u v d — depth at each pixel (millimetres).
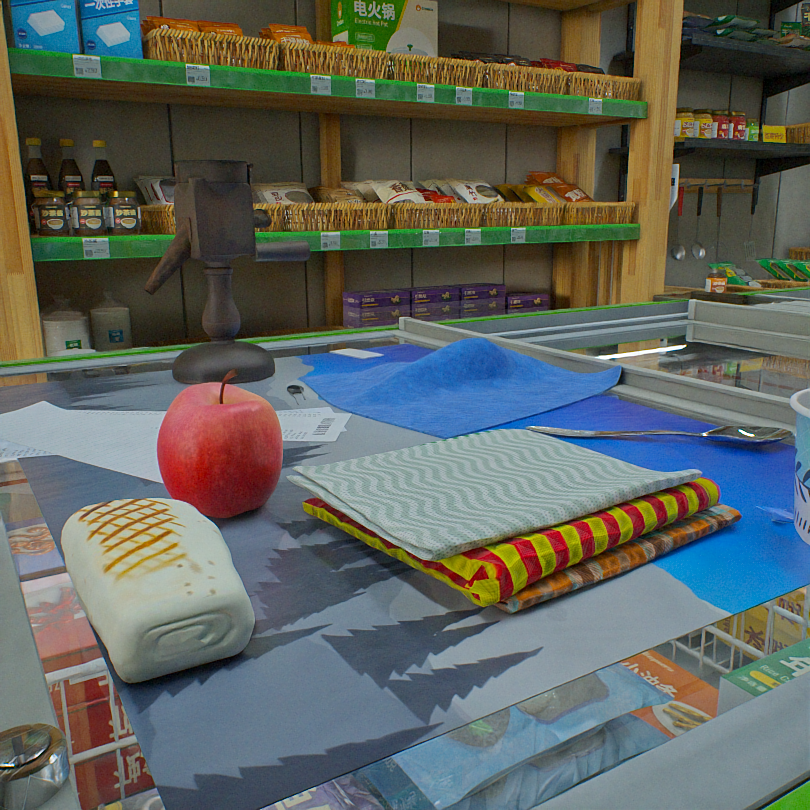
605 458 436
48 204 1786
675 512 374
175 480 403
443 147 2780
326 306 2649
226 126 2380
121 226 1867
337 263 2616
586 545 337
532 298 2890
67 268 2233
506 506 366
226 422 397
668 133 2655
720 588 339
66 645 578
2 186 1685
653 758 234
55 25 1720
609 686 567
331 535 398
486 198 2532
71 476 491
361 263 2706
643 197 2689
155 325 2391
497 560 314
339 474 413
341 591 339
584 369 777
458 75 2252
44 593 657
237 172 730
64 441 562
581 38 2845
